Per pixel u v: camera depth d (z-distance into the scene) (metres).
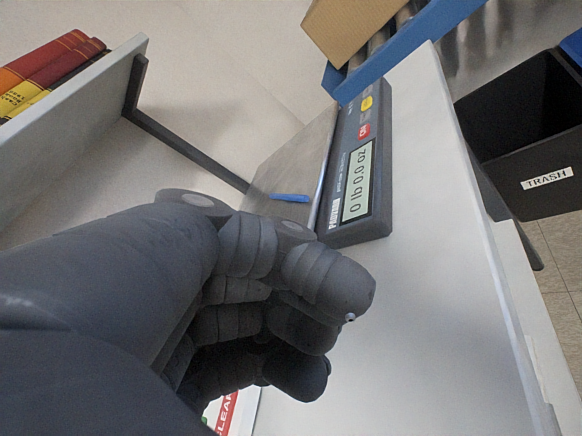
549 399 0.447
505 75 0.823
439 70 0.359
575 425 0.413
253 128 1.001
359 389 0.207
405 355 0.193
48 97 0.363
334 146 0.394
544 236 0.853
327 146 0.377
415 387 0.177
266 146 1.017
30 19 0.601
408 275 0.226
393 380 0.190
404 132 0.338
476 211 0.208
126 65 0.494
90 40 0.449
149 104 0.735
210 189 0.778
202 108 0.862
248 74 1.094
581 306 0.707
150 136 0.705
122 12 0.776
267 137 1.040
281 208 0.385
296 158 0.450
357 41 0.620
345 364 0.228
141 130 0.693
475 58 0.888
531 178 0.736
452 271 0.198
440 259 0.211
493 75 0.920
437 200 0.243
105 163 0.607
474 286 0.181
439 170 0.260
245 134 0.960
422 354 0.184
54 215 0.513
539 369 0.466
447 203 0.233
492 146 1.026
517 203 0.835
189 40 0.926
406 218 0.260
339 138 0.395
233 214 0.065
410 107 0.358
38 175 0.442
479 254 0.189
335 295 0.061
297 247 0.069
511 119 0.926
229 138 0.899
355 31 0.603
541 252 0.837
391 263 0.246
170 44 0.860
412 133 0.324
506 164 0.708
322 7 0.578
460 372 0.162
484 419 0.143
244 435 0.260
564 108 0.817
